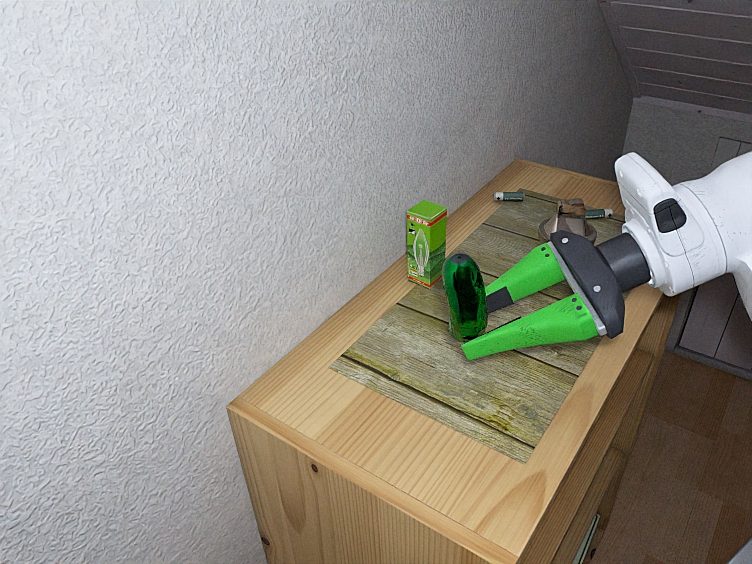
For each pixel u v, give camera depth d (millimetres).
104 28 432
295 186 659
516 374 700
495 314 787
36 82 405
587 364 710
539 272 574
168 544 674
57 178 439
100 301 502
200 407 646
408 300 816
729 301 1913
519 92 1076
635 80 1637
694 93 1604
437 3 772
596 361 714
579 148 1485
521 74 1058
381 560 644
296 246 694
